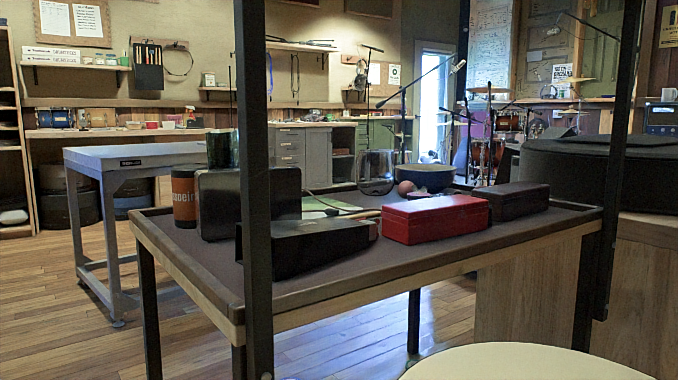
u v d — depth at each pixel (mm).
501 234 645
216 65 4831
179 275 545
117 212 4000
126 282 2577
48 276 2668
